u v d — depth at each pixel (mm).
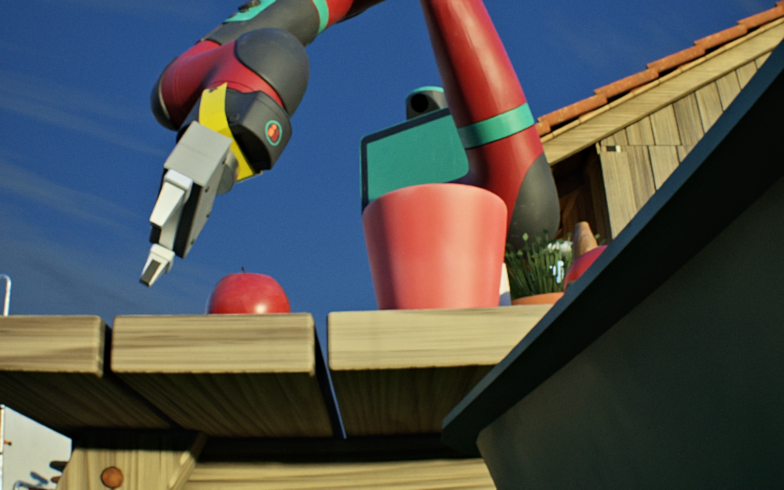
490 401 222
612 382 162
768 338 107
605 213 4042
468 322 528
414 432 752
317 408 629
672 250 122
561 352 175
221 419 669
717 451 126
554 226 1193
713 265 118
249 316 530
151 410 646
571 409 186
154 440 714
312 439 762
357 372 526
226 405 615
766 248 104
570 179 4471
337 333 525
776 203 100
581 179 4472
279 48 853
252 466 750
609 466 171
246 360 518
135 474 701
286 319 529
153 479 700
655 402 145
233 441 759
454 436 275
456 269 578
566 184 4460
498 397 217
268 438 762
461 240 584
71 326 526
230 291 610
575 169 4479
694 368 129
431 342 523
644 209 115
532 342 169
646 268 129
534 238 1181
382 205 606
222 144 743
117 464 704
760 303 108
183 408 626
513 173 1158
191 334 525
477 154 1173
